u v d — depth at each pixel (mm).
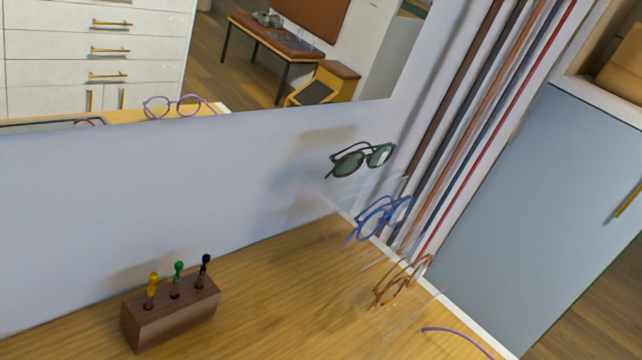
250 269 592
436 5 605
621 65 1246
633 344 2331
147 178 423
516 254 1436
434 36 653
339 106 585
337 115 595
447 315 647
